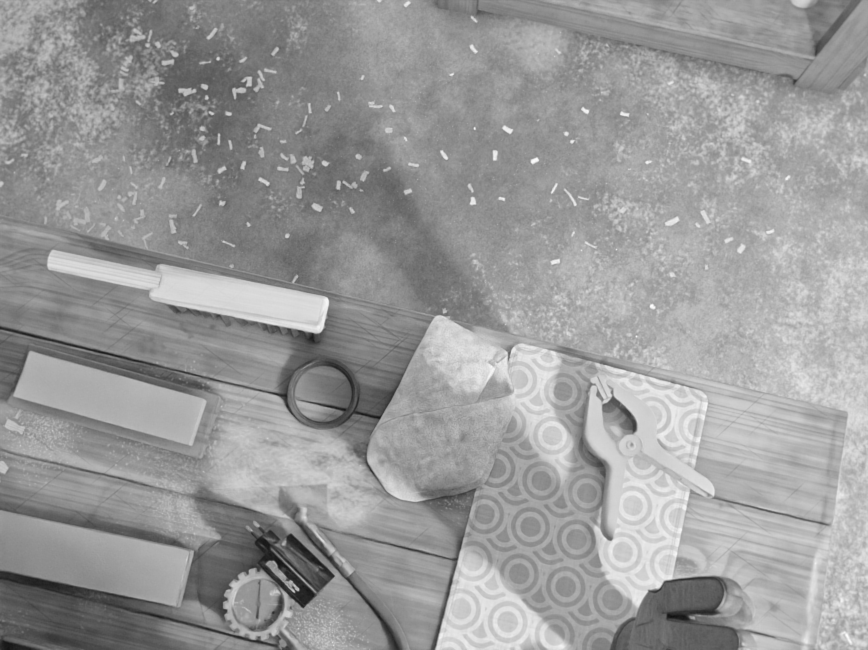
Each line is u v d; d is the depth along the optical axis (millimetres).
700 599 812
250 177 2143
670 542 1070
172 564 1045
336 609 1053
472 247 2113
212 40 2216
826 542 1075
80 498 1076
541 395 1105
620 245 2118
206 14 2231
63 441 1090
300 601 1002
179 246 2105
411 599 1057
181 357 1113
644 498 1081
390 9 2240
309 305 1053
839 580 1964
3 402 1099
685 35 2117
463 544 1067
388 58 2212
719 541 1075
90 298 1128
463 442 1049
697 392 1109
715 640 788
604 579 1061
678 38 2134
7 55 2201
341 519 1075
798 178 2158
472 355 1066
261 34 2221
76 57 2203
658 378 1115
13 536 1050
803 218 2137
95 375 1076
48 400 1069
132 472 1083
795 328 2081
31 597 1052
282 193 2135
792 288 2101
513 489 1081
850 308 2093
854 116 2194
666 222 2129
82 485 1080
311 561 1037
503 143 2168
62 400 1070
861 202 2148
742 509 1083
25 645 1009
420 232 2119
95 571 1043
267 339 1120
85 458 1086
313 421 1096
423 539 1071
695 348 2068
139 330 1120
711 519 1080
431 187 2143
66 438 1091
